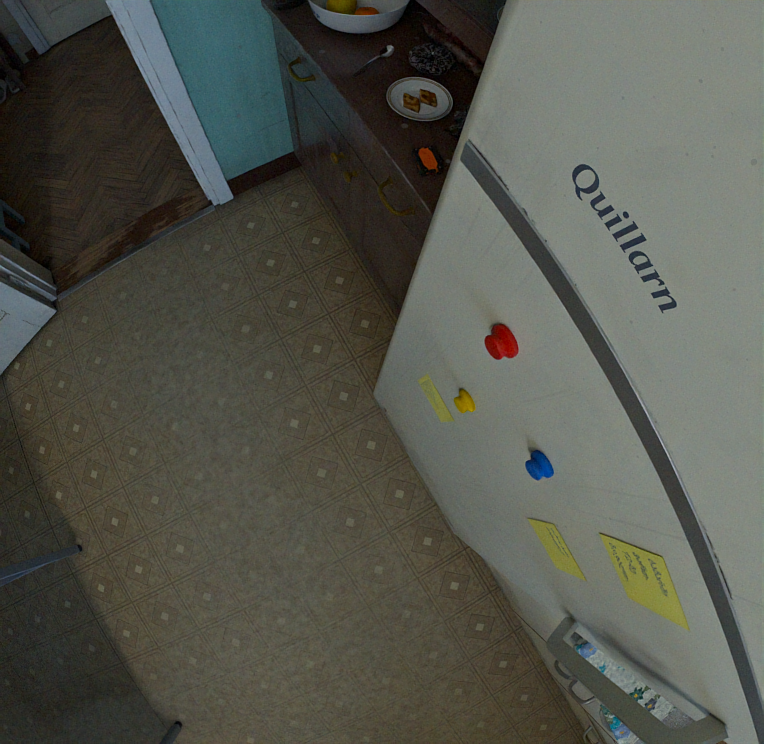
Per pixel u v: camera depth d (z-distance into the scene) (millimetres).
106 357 1373
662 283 139
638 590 266
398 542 1332
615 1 88
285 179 1571
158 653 1175
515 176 188
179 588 1237
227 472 1334
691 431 158
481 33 467
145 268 1453
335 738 1162
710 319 125
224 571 1265
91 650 1144
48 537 1217
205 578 1254
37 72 1647
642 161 119
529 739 1199
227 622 1228
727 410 133
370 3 795
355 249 1385
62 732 1039
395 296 1242
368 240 1192
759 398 116
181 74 905
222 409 1374
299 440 1375
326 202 1410
